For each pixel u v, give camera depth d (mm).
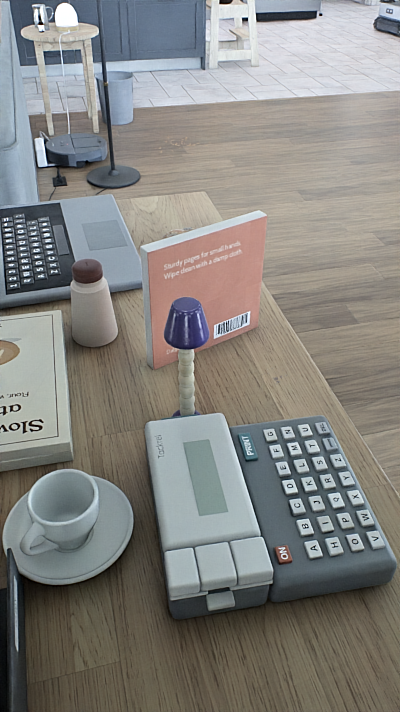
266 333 825
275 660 480
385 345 2038
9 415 653
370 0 7455
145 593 524
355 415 1771
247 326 821
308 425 632
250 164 3313
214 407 709
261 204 2909
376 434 1711
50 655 482
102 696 458
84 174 3180
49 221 1050
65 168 3243
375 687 465
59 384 694
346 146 3550
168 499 532
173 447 581
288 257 2506
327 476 578
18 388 688
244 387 737
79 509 568
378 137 3679
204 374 756
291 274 2398
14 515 564
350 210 2865
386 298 2267
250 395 726
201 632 498
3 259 945
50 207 1094
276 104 4195
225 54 4906
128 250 971
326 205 2907
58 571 530
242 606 503
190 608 489
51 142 3303
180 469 559
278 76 4787
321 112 4061
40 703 454
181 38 4728
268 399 721
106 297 771
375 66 5071
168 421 608
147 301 700
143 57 4736
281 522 540
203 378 750
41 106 4108
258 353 790
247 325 820
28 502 522
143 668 475
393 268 2442
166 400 718
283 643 491
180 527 509
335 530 534
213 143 3569
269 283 2343
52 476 548
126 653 484
